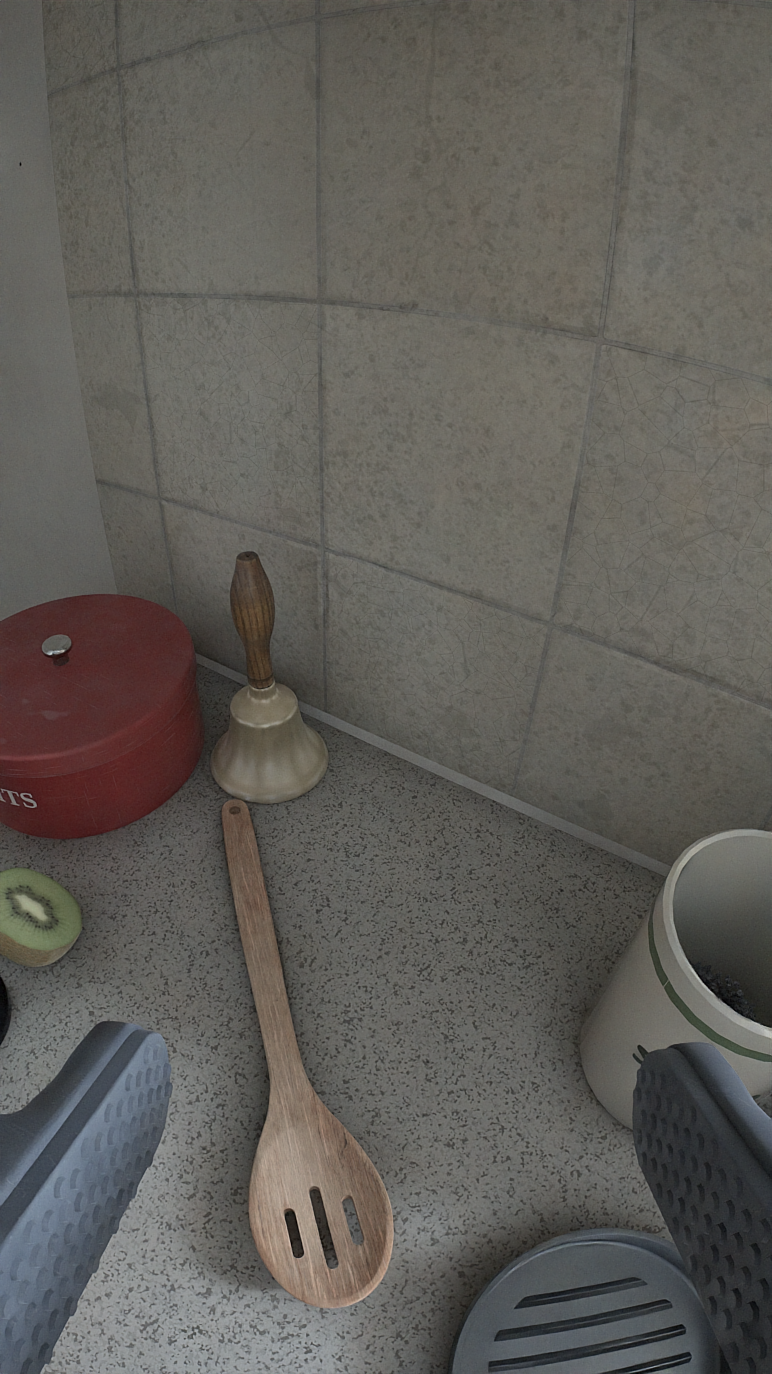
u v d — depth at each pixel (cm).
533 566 34.3
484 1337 20.0
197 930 36.5
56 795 38.5
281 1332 20.5
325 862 40.5
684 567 29.5
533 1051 30.8
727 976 30.8
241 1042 31.4
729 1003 30.0
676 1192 7.9
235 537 46.1
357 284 31.1
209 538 47.7
